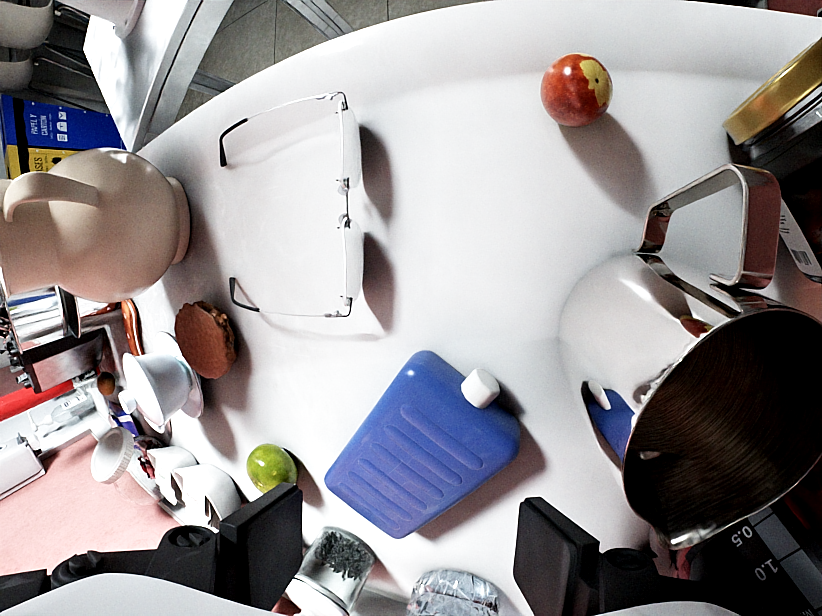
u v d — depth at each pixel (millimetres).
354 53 153
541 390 181
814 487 76
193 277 260
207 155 212
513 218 158
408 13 814
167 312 298
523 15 119
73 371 376
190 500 315
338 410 240
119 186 153
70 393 768
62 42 971
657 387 58
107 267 160
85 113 1091
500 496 216
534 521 75
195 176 223
